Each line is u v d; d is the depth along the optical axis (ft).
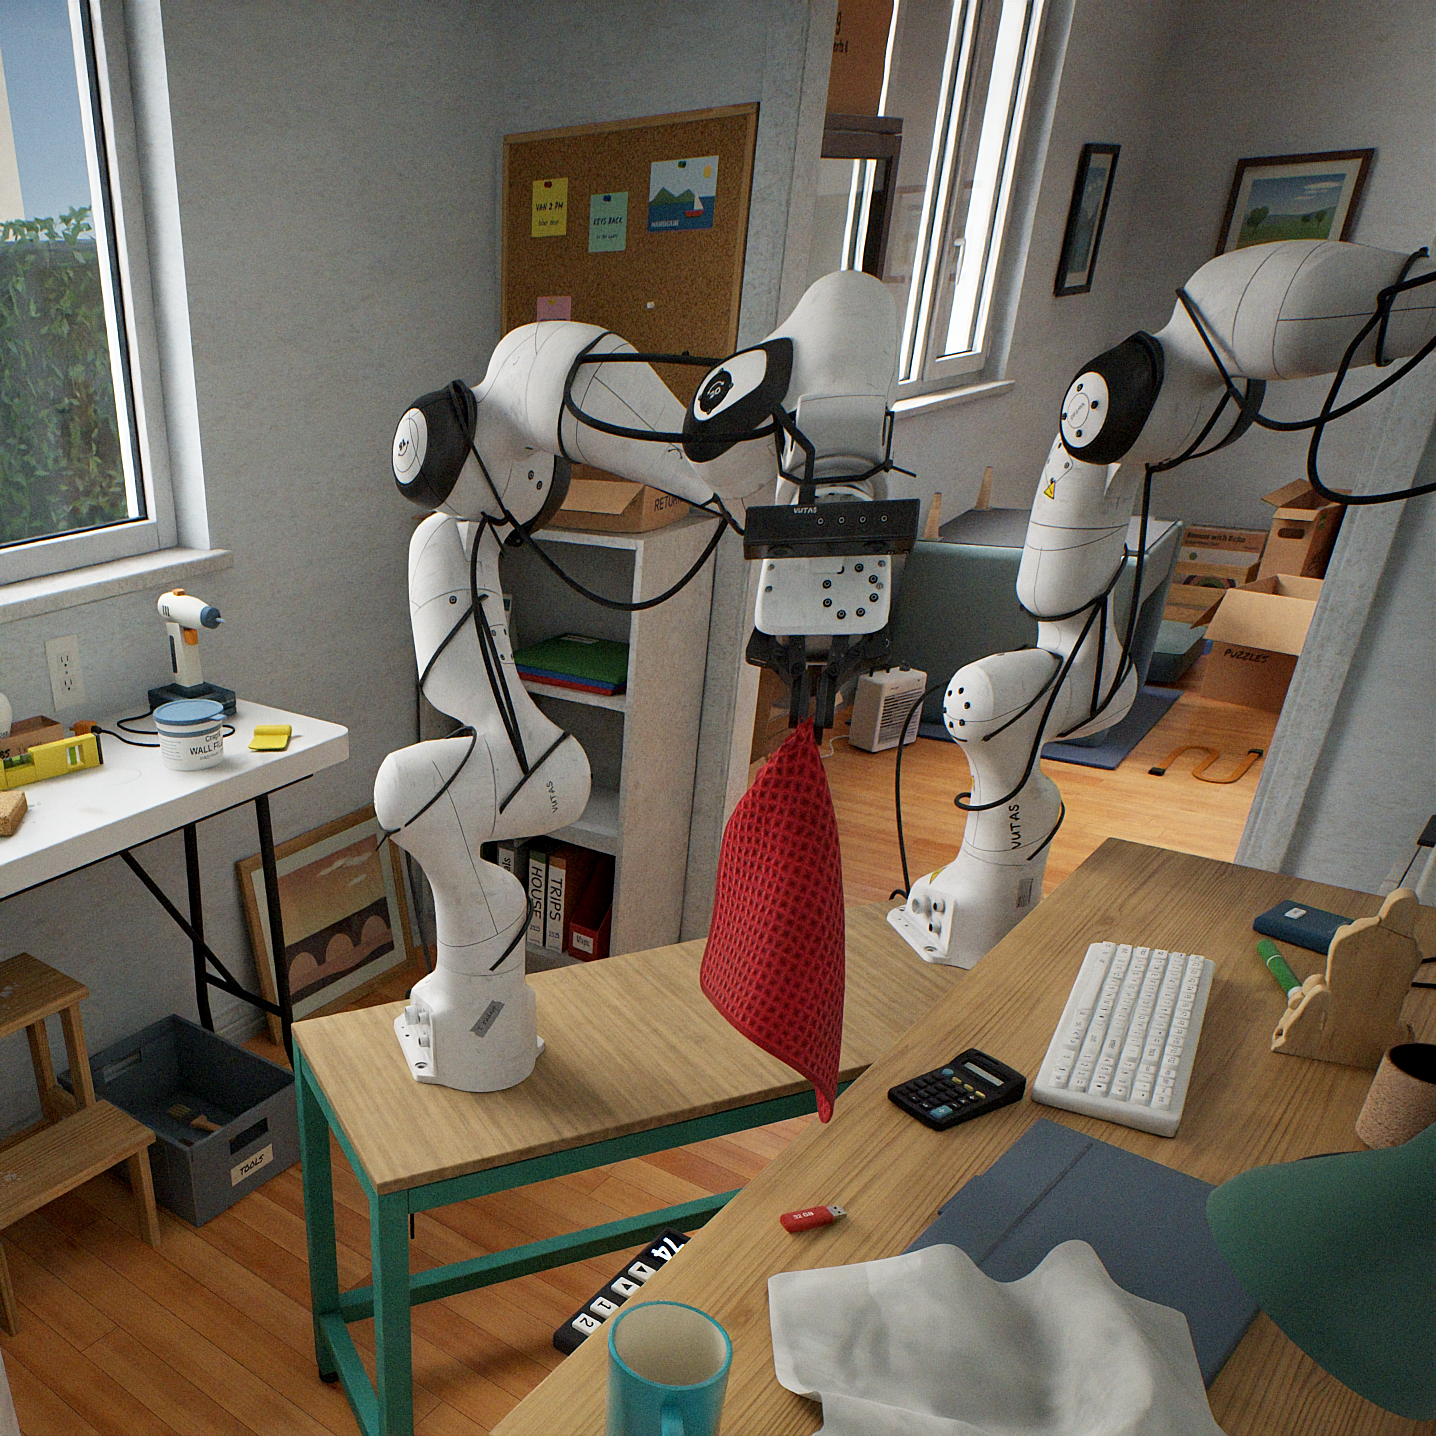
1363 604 6.375
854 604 3.157
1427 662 6.332
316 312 8.042
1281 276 3.936
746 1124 5.123
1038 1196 3.478
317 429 8.345
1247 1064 4.111
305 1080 5.711
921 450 15.157
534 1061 5.292
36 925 7.952
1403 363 5.964
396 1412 5.254
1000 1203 3.464
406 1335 5.067
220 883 8.996
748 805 3.325
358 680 9.370
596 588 9.351
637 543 8.021
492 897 4.783
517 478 4.502
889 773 13.784
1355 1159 1.778
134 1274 7.447
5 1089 8.179
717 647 8.916
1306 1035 4.096
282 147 7.486
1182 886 5.228
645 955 6.070
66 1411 6.569
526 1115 4.988
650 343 8.437
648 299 8.335
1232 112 16.658
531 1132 4.889
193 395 7.599
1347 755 6.698
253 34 7.122
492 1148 4.814
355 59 7.663
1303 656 6.647
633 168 8.084
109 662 7.735
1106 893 5.207
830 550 3.101
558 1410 3.020
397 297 8.489
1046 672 5.173
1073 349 17.714
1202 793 12.879
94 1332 7.052
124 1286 7.363
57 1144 7.223
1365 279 3.827
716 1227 3.555
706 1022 5.519
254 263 7.596
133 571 7.567
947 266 14.659
